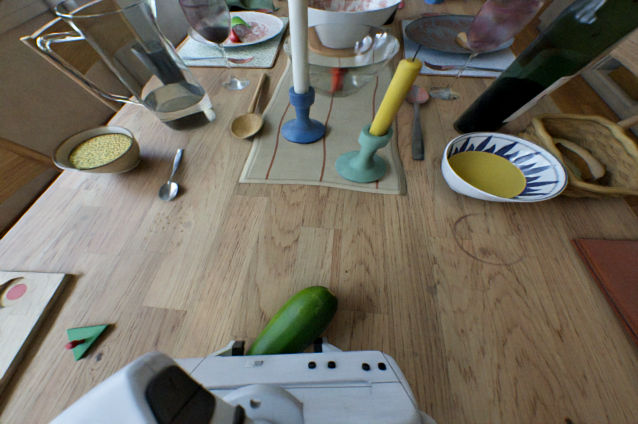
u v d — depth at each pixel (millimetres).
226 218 307
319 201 318
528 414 196
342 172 333
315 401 121
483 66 487
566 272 259
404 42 553
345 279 260
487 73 472
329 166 350
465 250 275
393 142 375
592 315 235
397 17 641
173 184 333
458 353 220
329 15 423
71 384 215
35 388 214
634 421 192
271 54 536
